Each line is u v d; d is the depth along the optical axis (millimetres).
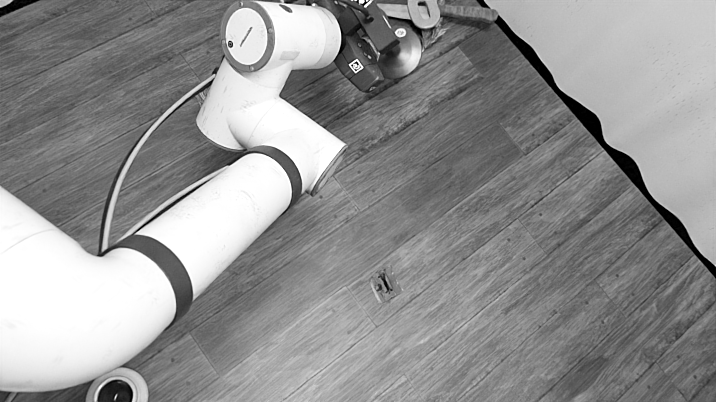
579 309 1077
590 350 1055
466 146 1145
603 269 1113
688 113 1038
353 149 1099
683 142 1084
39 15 1071
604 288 1100
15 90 1018
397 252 1049
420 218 1078
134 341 434
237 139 746
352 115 1122
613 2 1036
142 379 858
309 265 1012
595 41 1100
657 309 1106
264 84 709
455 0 1257
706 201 1102
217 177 598
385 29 768
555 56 1208
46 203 966
